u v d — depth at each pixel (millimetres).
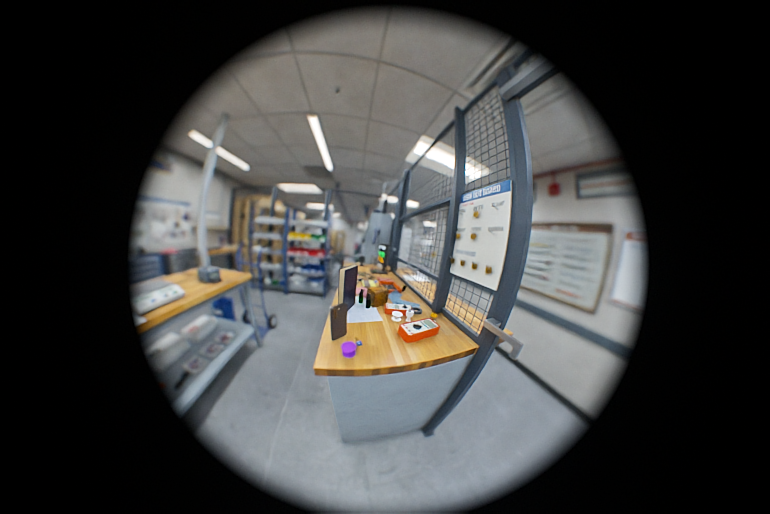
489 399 790
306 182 2677
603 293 425
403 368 380
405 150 1444
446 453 416
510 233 396
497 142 879
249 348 961
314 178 2476
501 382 950
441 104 677
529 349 1039
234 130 698
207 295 479
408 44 256
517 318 1308
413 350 450
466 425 598
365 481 258
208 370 393
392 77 500
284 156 1513
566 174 682
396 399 423
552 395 572
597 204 450
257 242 2389
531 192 311
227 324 870
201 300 429
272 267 2321
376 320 630
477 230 547
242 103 444
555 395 545
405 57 342
